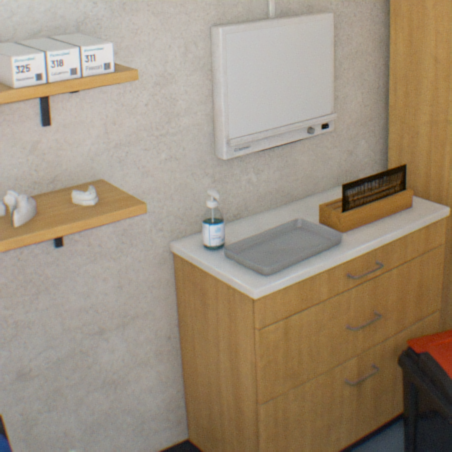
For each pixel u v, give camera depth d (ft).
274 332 6.883
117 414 7.505
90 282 7.140
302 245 7.540
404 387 8.018
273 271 6.931
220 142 7.825
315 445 7.526
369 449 8.343
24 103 6.507
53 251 6.845
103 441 7.419
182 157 7.684
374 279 7.730
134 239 7.420
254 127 8.012
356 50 9.136
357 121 9.306
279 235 7.795
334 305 7.378
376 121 9.535
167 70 7.443
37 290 6.771
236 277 6.891
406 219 8.129
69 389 7.092
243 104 7.877
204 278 7.319
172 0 7.380
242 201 8.272
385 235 7.737
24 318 6.704
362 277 7.598
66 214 6.218
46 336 6.874
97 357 7.276
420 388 7.482
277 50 8.085
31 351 6.780
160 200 7.571
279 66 8.131
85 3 6.780
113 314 7.351
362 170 9.484
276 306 6.854
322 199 8.797
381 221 8.103
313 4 8.589
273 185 8.539
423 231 8.169
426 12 8.848
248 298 6.783
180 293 7.733
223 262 7.207
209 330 7.398
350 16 8.997
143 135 7.352
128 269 7.412
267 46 7.989
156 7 7.273
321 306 7.255
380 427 8.630
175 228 7.731
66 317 7.001
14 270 6.598
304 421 7.348
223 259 7.273
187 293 7.621
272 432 7.062
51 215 6.191
